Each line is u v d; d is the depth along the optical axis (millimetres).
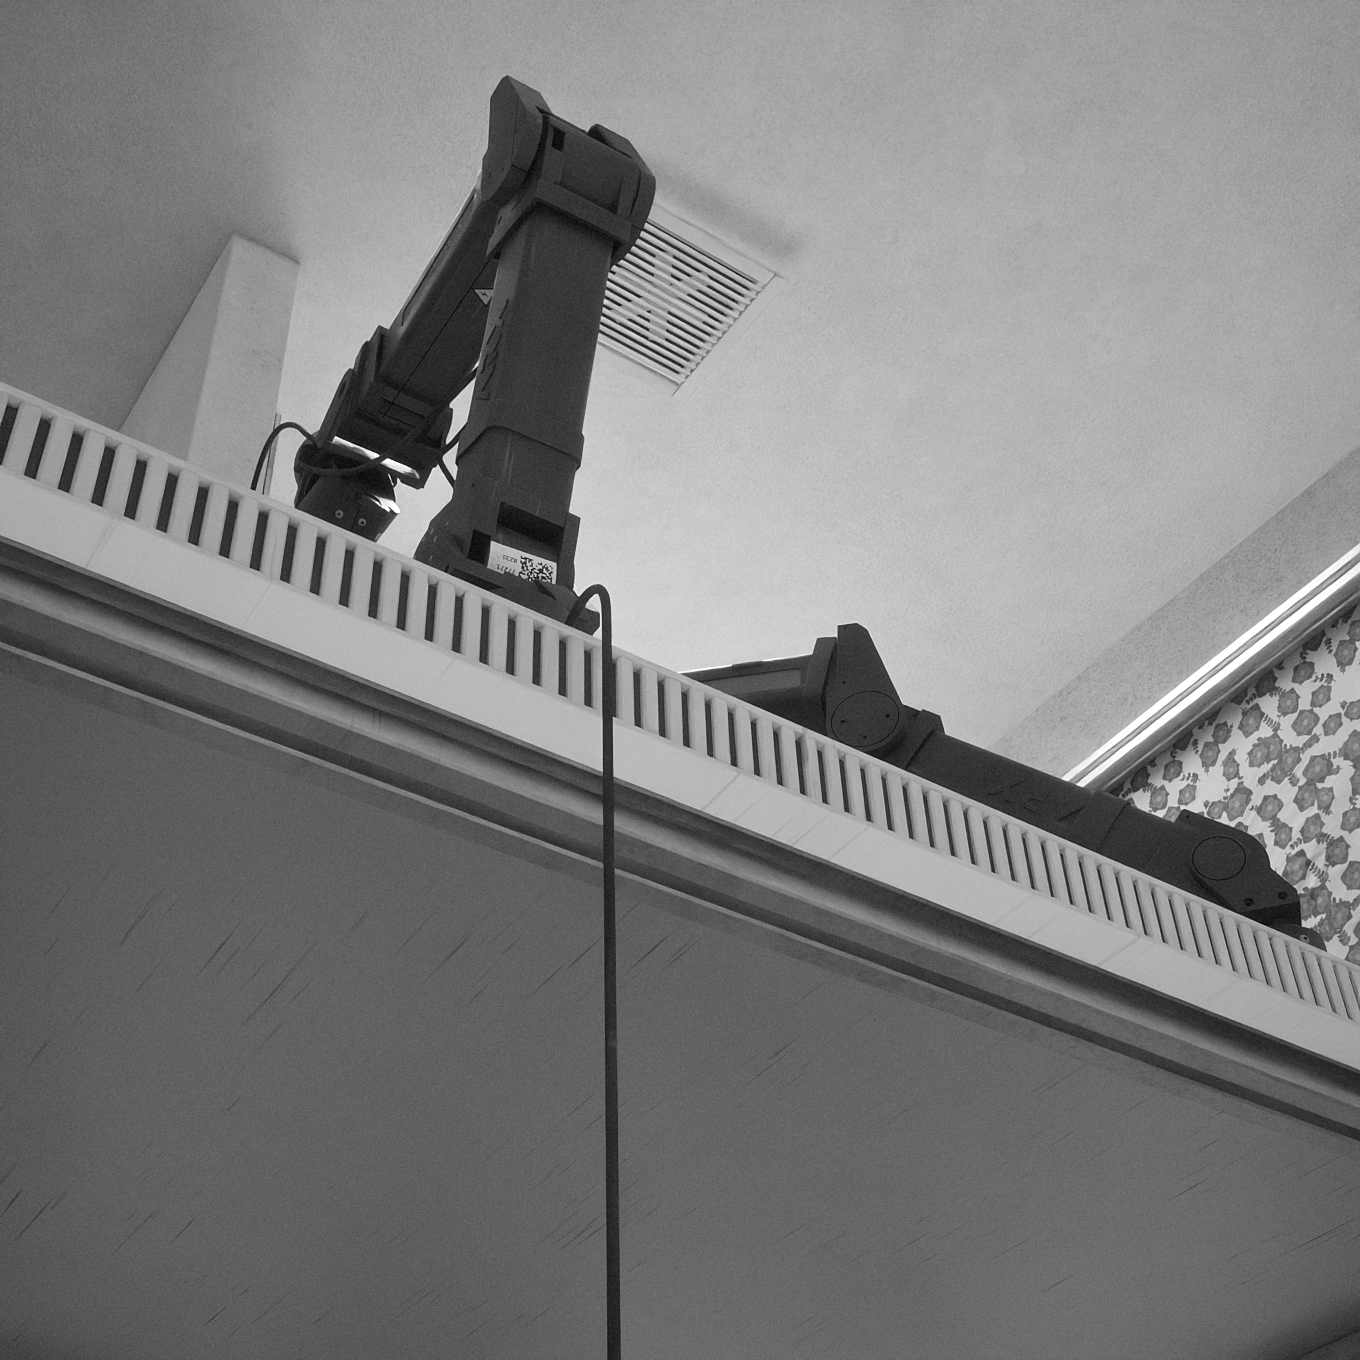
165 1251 1179
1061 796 1204
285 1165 1097
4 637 694
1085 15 2298
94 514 665
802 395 2742
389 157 2420
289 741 745
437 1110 1052
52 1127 1054
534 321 972
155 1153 1081
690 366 2668
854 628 1328
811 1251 1207
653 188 1047
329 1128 1064
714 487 2875
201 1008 964
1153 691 3046
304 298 2585
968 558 3009
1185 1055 946
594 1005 973
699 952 938
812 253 2553
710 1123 1073
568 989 960
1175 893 936
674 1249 1199
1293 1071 980
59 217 2474
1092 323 2657
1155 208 2514
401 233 2509
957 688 3251
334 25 2279
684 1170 1116
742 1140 1090
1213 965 917
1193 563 3033
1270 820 1648
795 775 812
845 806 825
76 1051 992
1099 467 2867
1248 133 2431
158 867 870
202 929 909
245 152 2409
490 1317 1272
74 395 2702
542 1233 1176
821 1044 1010
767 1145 1095
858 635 1323
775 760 815
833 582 3042
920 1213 1170
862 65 2341
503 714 755
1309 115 2413
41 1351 1294
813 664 1337
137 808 836
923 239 2541
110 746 802
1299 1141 1111
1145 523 2961
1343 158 2463
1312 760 1630
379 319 2616
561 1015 979
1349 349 2707
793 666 1345
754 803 804
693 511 2912
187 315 2579
